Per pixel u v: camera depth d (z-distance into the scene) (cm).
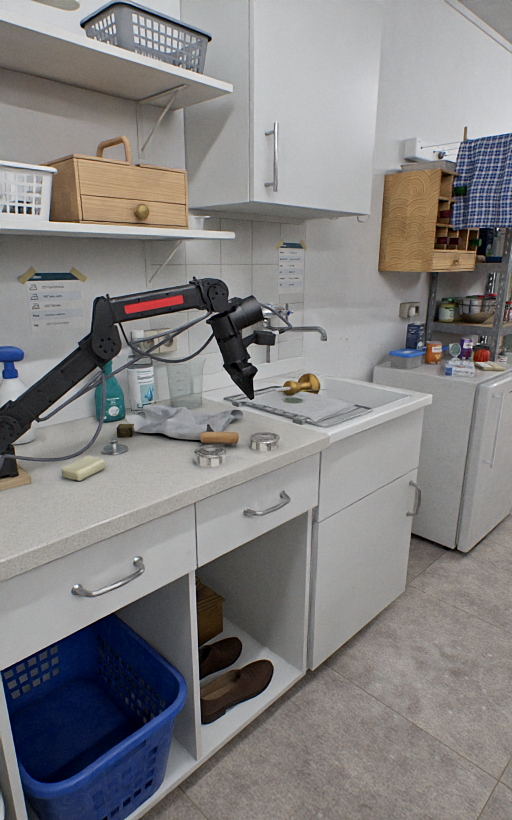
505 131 311.0
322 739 149.9
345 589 168.2
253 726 153.9
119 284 149.1
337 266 221.0
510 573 230.5
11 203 104.4
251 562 168.0
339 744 148.4
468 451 228.2
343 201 167.8
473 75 269.2
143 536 101.0
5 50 106.5
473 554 245.2
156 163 149.3
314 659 163.2
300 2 136.9
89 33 124.6
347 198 168.9
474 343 346.4
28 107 122.2
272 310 118.2
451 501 237.9
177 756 133.9
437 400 232.1
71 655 155.9
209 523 113.7
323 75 148.9
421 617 201.6
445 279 296.0
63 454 121.4
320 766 141.9
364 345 249.5
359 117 164.5
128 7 112.6
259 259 187.1
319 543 150.5
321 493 145.6
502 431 237.6
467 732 152.6
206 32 126.6
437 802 132.8
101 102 134.3
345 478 153.3
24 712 145.9
